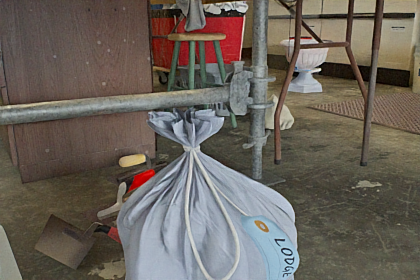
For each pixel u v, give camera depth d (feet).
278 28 15.353
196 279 1.948
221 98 4.345
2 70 4.465
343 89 11.191
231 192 2.091
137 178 4.232
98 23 4.878
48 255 3.129
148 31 5.233
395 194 4.474
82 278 3.068
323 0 13.304
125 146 5.455
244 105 4.492
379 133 6.859
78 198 4.460
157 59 11.899
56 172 5.057
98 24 4.881
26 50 4.539
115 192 4.604
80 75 4.918
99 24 4.887
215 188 2.093
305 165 5.390
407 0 10.859
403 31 11.114
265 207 2.106
